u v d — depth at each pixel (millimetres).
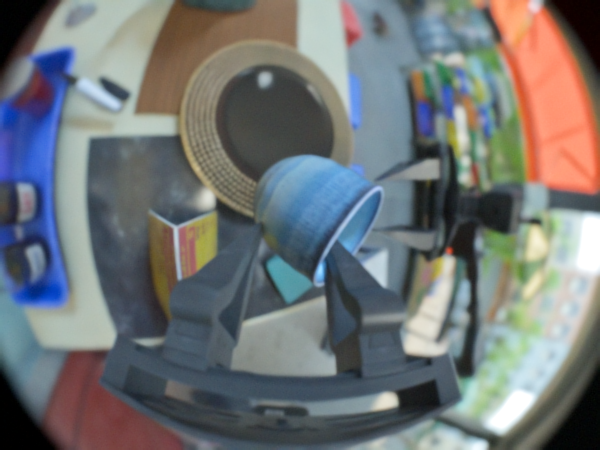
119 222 162
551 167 1397
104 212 149
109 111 134
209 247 183
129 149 159
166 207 194
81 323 125
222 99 204
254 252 113
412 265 2313
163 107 171
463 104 1489
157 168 182
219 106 204
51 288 94
